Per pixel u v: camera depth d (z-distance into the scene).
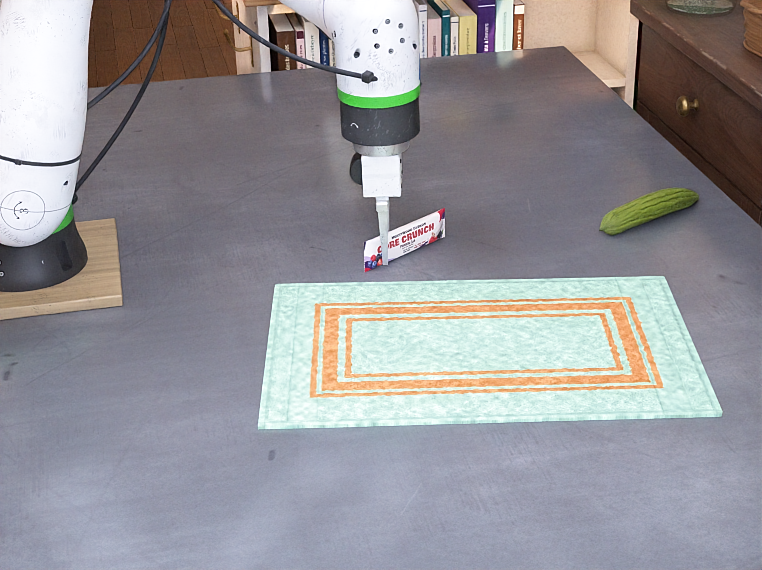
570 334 1.597
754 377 1.511
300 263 1.785
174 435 1.432
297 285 1.721
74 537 1.282
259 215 1.921
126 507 1.322
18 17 1.401
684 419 1.439
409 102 1.639
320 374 1.528
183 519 1.304
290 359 1.559
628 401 1.465
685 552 1.244
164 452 1.405
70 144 1.470
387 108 1.626
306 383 1.512
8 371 1.555
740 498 1.315
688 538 1.262
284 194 1.985
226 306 1.684
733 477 1.346
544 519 1.293
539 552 1.249
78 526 1.297
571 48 2.900
